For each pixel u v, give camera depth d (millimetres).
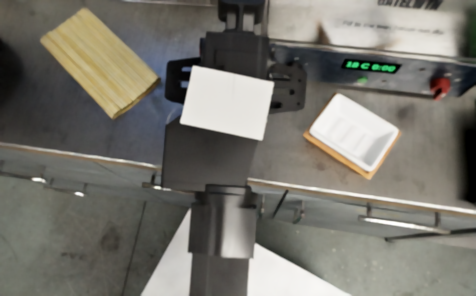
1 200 1482
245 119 210
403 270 1296
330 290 634
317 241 1349
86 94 601
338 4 388
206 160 209
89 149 565
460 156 525
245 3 297
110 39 627
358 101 566
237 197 206
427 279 1281
